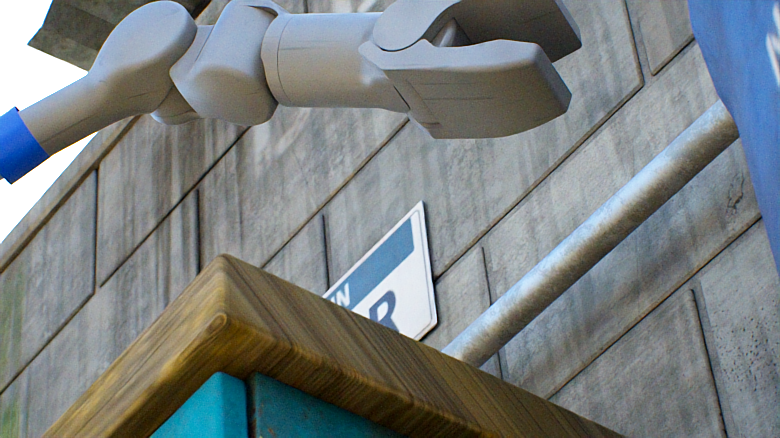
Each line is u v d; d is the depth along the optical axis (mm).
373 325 988
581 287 1889
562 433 1029
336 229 2287
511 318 1843
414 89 1480
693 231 1792
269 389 948
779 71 819
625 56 1976
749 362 1670
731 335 1700
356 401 971
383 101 1505
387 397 970
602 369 1817
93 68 1613
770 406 1631
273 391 948
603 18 2031
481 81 1438
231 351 941
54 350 2760
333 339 963
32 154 1618
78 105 1609
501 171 2069
